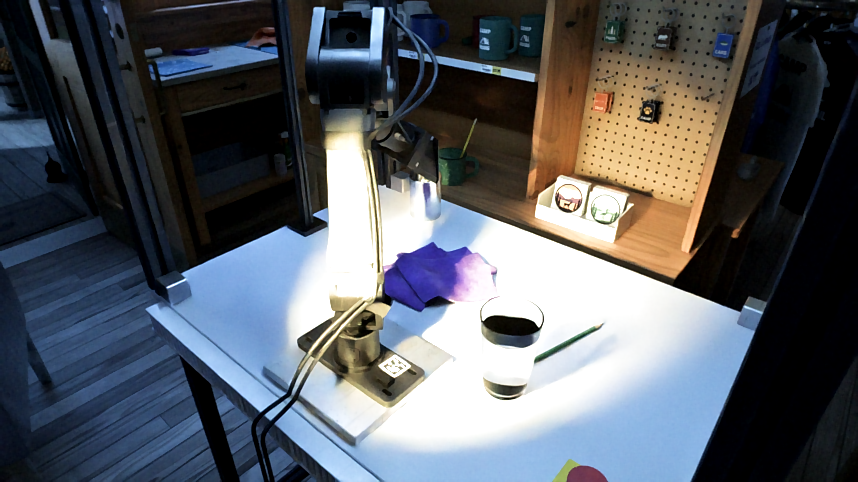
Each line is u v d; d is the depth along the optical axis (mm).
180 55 2728
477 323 833
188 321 834
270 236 1061
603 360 763
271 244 1034
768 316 245
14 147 3979
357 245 651
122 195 807
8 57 4546
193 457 1651
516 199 1383
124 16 1783
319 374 715
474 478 598
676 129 1291
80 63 704
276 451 1675
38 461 1625
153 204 825
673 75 1246
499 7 1477
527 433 652
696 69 1208
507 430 656
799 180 2022
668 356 770
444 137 1784
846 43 1783
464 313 854
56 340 2110
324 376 712
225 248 2729
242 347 782
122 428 1742
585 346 788
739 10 1107
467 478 598
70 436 1709
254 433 654
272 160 3190
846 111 196
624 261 1134
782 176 1926
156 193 2247
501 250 1021
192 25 2861
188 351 793
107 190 2606
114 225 2742
